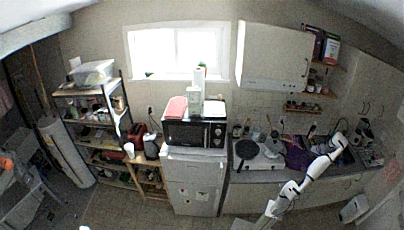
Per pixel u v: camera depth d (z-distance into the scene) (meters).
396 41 0.620
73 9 1.033
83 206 1.850
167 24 1.210
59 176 2.199
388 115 1.057
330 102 1.315
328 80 1.319
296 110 1.497
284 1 0.995
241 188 1.426
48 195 1.849
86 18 1.174
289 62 0.998
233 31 1.212
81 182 1.966
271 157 1.358
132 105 1.718
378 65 0.817
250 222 1.772
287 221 1.718
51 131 1.467
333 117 1.542
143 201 2.044
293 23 1.090
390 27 0.409
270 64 1.028
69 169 1.819
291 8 1.018
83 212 1.773
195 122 1.171
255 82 1.137
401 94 0.868
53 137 1.509
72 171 1.853
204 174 1.315
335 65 1.090
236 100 1.569
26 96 1.790
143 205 1.994
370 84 0.939
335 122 1.576
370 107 1.063
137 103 1.698
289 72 1.039
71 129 1.770
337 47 0.979
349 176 1.291
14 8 0.261
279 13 1.065
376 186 1.197
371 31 0.886
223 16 1.149
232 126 1.749
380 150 1.253
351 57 0.938
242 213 1.897
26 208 1.311
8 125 1.620
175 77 1.490
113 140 1.761
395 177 0.850
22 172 1.028
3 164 0.800
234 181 1.300
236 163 1.360
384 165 1.129
